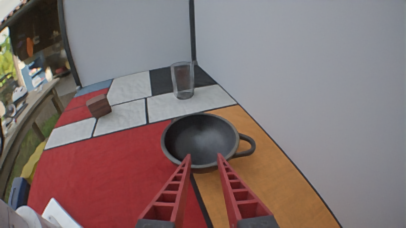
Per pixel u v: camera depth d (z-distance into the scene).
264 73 0.294
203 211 0.205
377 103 0.096
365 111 0.116
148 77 0.611
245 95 0.388
